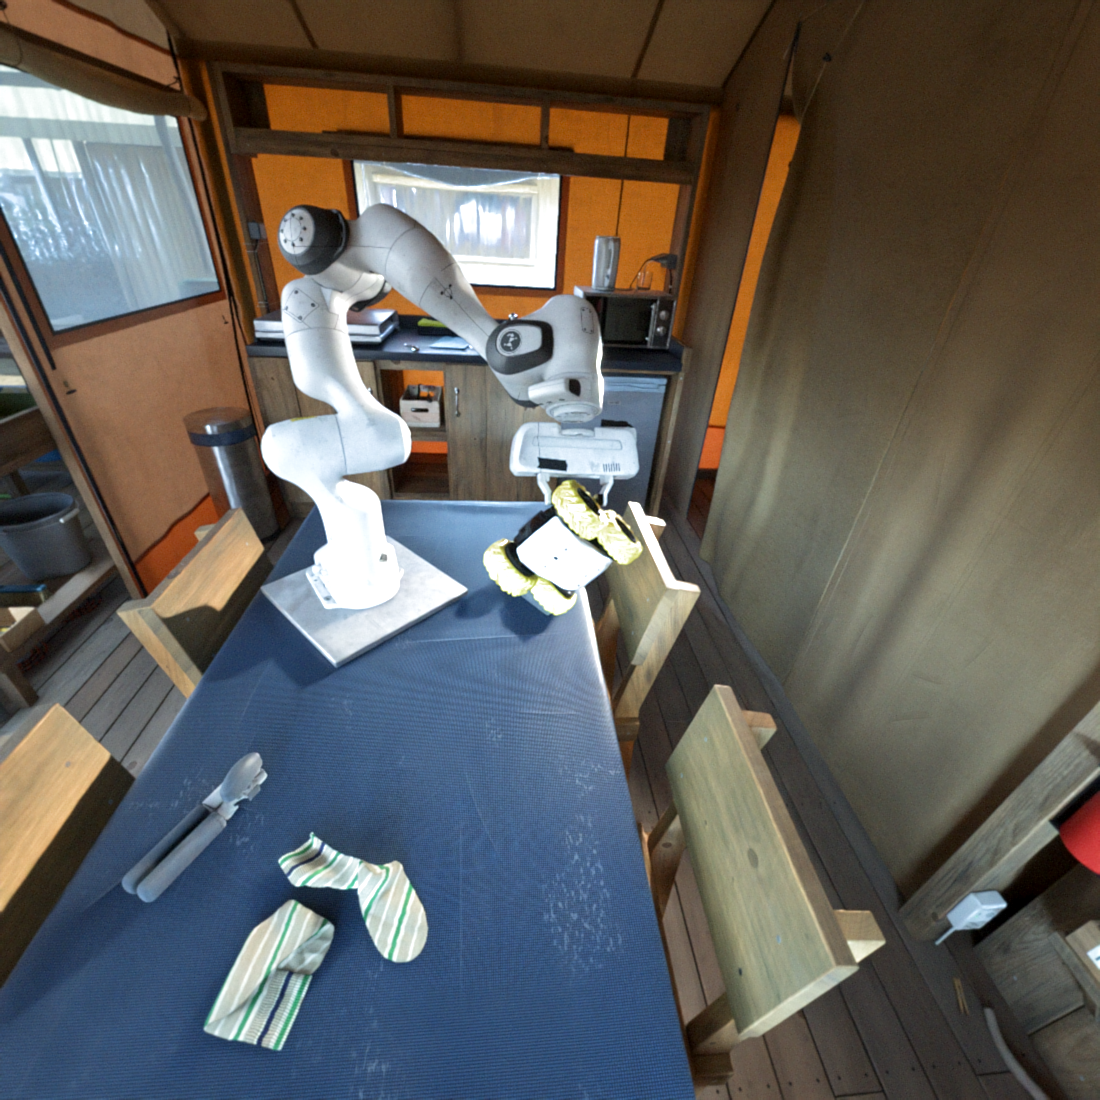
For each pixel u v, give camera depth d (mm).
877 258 1465
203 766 761
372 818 712
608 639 1545
